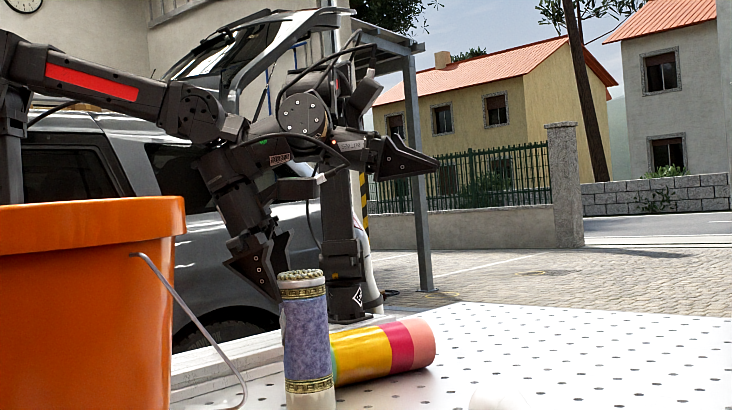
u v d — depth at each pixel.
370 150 0.902
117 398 0.528
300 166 2.857
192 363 1.020
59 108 0.925
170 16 8.064
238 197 0.850
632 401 0.807
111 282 0.519
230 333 2.388
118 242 0.510
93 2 8.194
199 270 2.296
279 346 1.093
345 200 1.230
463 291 7.002
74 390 0.504
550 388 0.885
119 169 2.307
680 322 1.207
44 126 2.220
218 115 0.848
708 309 5.111
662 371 0.919
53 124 2.247
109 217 0.506
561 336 1.176
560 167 10.607
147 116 0.848
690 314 4.961
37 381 0.490
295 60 6.616
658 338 1.104
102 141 2.321
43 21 7.778
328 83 0.983
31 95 0.897
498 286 7.153
